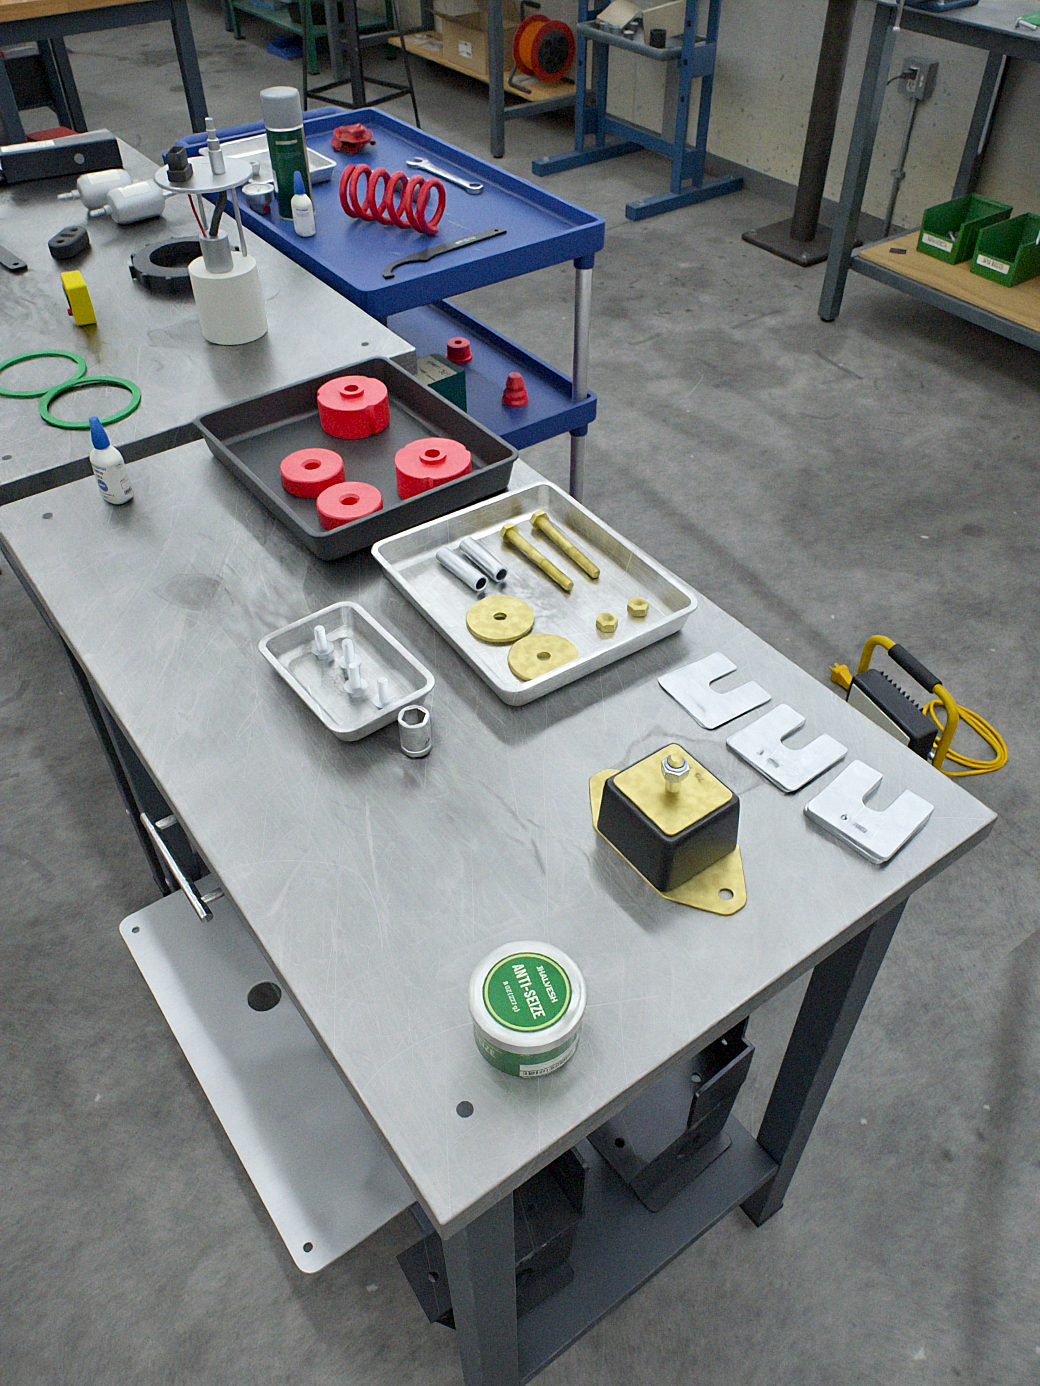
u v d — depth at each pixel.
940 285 3.149
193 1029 1.467
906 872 0.848
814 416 3.028
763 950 0.798
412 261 1.774
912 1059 1.646
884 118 3.681
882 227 3.860
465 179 2.055
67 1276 1.433
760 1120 1.579
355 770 0.929
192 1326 1.389
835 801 0.885
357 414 1.290
